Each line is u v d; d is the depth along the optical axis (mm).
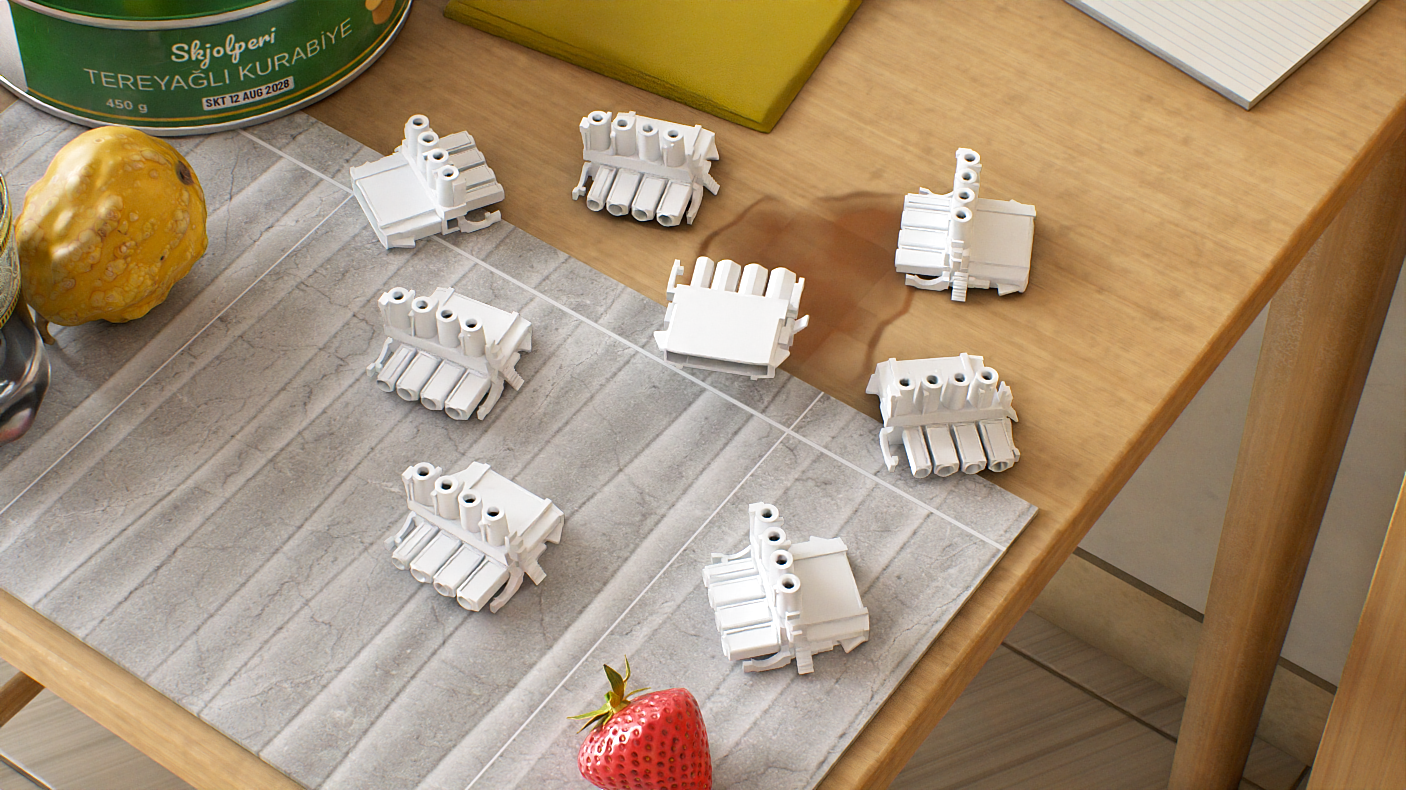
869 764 913
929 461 979
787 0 1143
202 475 986
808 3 1142
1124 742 1805
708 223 1070
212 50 1064
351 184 1078
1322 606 1695
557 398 1009
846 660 936
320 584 956
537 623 945
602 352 1023
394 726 918
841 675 932
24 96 1102
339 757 911
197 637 941
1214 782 1727
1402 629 1001
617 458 991
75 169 995
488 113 1108
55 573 958
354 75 1114
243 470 988
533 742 915
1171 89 1118
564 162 1090
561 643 940
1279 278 1071
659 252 1060
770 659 932
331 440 996
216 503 978
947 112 1109
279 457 991
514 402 1008
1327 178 1086
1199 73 1117
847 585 945
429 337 1006
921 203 1064
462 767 908
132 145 1003
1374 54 1131
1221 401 1629
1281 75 1115
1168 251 1061
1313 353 1415
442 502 947
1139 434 1004
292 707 923
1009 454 986
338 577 957
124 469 988
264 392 1011
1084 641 1856
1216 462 1668
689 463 990
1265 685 1673
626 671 901
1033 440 1001
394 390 1012
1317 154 1094
